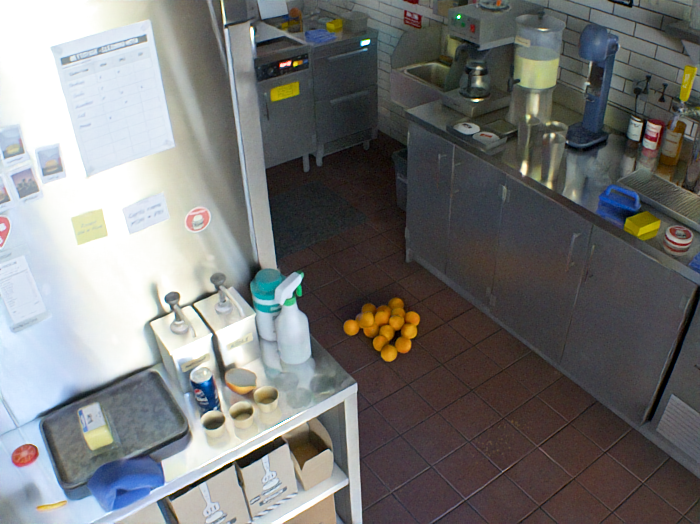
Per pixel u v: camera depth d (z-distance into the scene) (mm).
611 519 2253
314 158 4519
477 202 2827
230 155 1533
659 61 2556
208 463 1447
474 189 2811
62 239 1362
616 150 2684
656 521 2233
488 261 2916
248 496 1682
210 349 1590
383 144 4535
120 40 1233
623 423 2617
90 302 1483
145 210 1460
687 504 2282
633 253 2200
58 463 1406
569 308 2577
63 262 1390
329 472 1855
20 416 1502
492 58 3034
